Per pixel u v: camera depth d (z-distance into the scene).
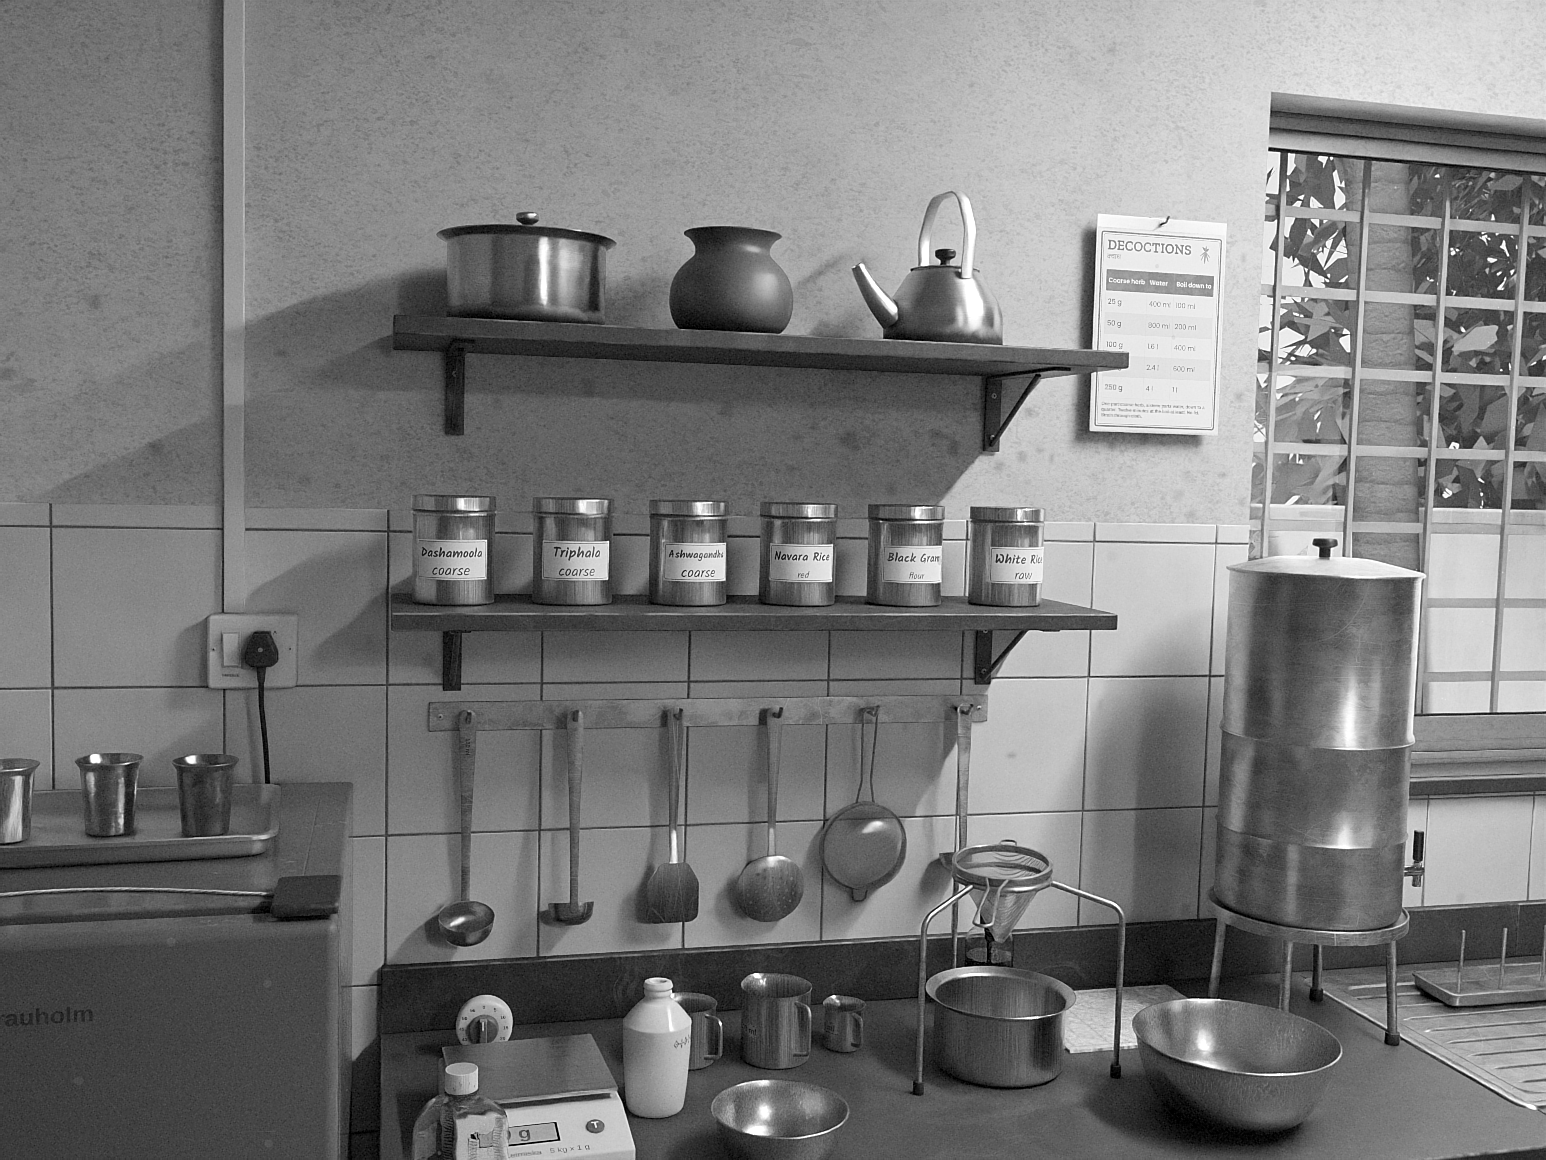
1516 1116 1.827
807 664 2.118
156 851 1.515
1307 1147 1.726
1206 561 2.265
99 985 1.304
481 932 1.955
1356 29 2.261
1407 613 1.976
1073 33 2.146
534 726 2.023
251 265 1.891
